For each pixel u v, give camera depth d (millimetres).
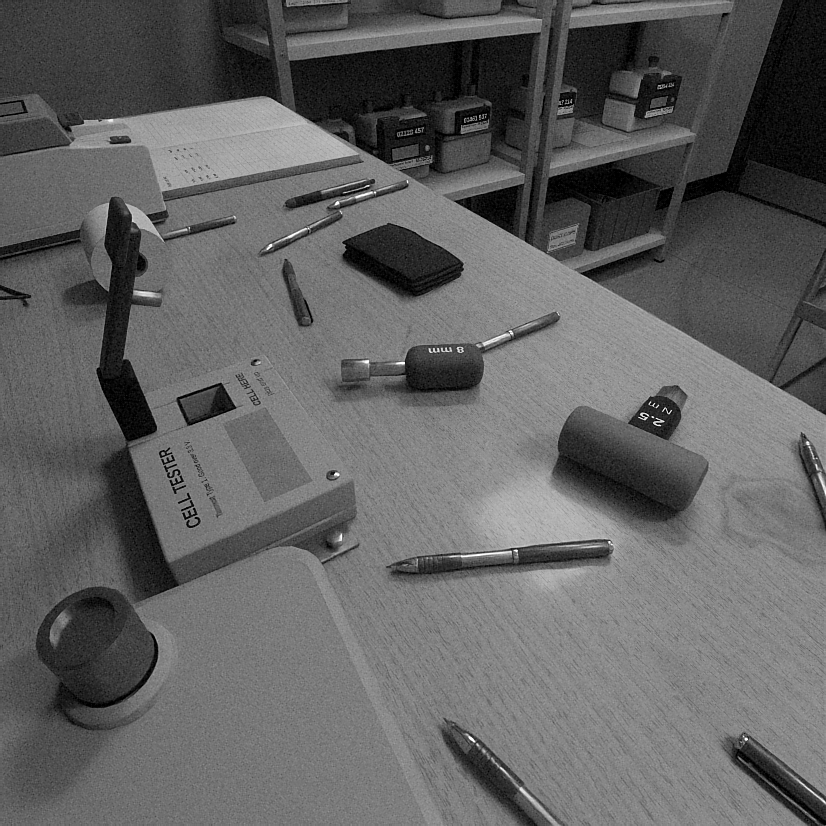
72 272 608
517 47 1994
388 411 435
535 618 308
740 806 241
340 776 184
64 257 635
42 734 193
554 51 1621
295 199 727
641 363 479
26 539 348
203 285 584
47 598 318
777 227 2765
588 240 2300
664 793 245
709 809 241
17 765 186
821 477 370
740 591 319
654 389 453
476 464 393
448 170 1799
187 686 205
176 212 727
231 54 1506
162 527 310
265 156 853
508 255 629
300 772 184
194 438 362
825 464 391
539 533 350
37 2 1280
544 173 1843
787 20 2575
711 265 2470
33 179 602
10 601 316
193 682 206
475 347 448
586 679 283
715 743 260
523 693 278
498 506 366
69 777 183
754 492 373
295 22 1342
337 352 494
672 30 2320
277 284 584
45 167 602
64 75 1381
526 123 1719
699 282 2357
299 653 214
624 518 358
